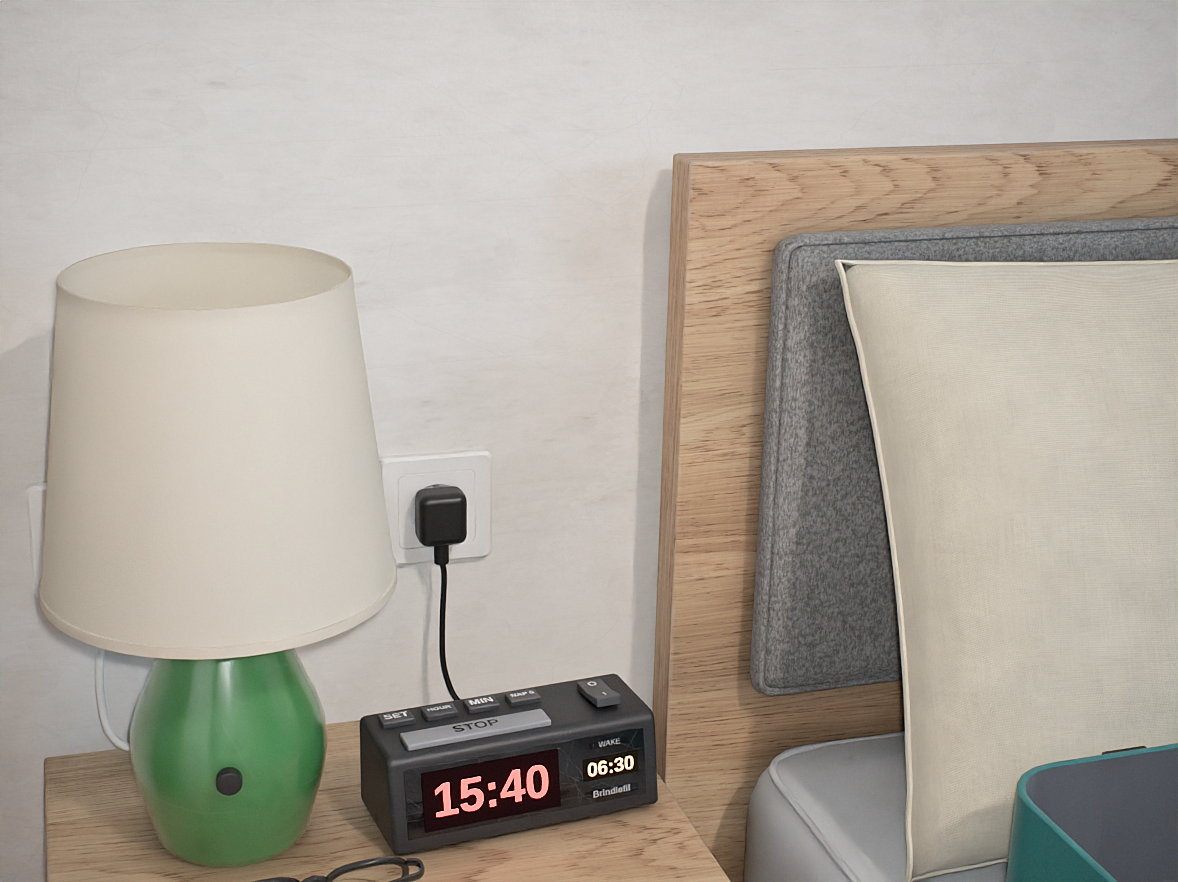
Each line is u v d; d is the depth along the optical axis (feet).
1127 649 3.831
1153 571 3.842
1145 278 4.065
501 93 4.053
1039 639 3.813
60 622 3.461
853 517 4.355
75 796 4.010
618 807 3.965
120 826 3.895
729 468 4.324
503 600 4.464
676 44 4.138
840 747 4.506
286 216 3.998
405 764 3.753
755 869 4.472
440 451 4.287
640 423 4.420
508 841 3.873
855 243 4.140
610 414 4.388
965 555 3.845
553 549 4.459
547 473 4.388
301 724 3.713
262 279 3.788
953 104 4.395
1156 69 4.531
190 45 3.820
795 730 4.626
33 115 3.772
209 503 3.305
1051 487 3.829
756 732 4.592
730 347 4.221
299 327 3.324
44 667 4.166
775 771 4.441
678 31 4.129
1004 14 4.358
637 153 4.194
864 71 4.297
